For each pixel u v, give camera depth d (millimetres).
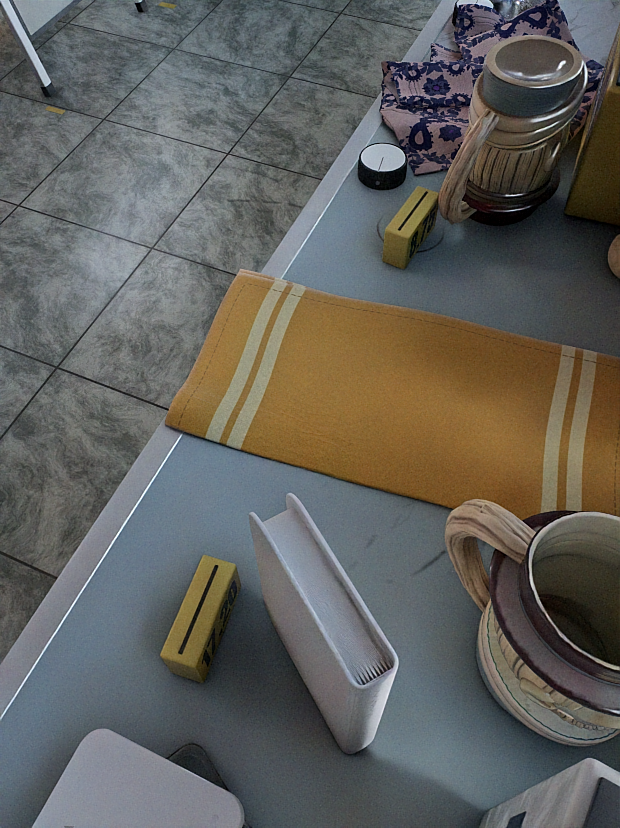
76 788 407
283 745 447
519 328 632
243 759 442
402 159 729
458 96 801
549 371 597
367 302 641
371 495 542
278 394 590
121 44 1911
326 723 453
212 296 1403
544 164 651
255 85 1798
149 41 1917
